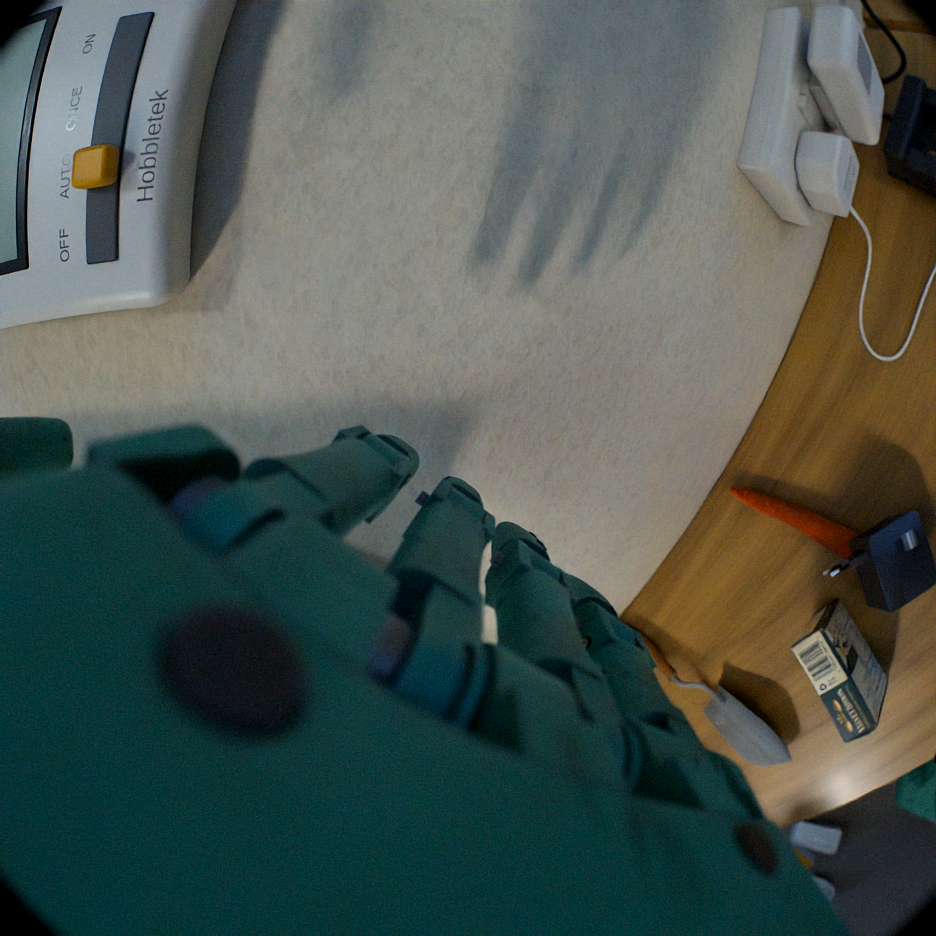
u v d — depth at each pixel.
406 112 0.089
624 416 0.230
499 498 0.226
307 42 0.059
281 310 0.116
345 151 0.091
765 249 0.190
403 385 0.156
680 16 0.074
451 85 0.086
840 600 0.229
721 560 0.362
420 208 0.114
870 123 0.074
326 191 0.097
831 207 0.128
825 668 0.181
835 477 0.243
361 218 0.108
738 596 0.338
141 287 0.068
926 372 0.151
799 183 0.130
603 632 0.060
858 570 0.197
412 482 0.191
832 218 0.198
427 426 0.174
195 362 0.111
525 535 0.086
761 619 0.308
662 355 0.210
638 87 0.101
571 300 0.163
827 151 0.098
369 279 0.123
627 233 0.150
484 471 0.207
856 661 0.171
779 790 0.232
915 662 0.144
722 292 0.199
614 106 0.106
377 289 0.127
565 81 0.094
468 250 0.131
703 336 0.216
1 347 0.060
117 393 0.100
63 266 0.051
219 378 0.119
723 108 0.114
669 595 0.429
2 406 0.070
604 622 0.063
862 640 0.195
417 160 0.102
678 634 0.411
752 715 0.283
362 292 0.125
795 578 0.277
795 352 0.270
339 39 0.063
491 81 0.089
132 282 0.066
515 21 0.073
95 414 0.098
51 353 0.076
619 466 0.261
